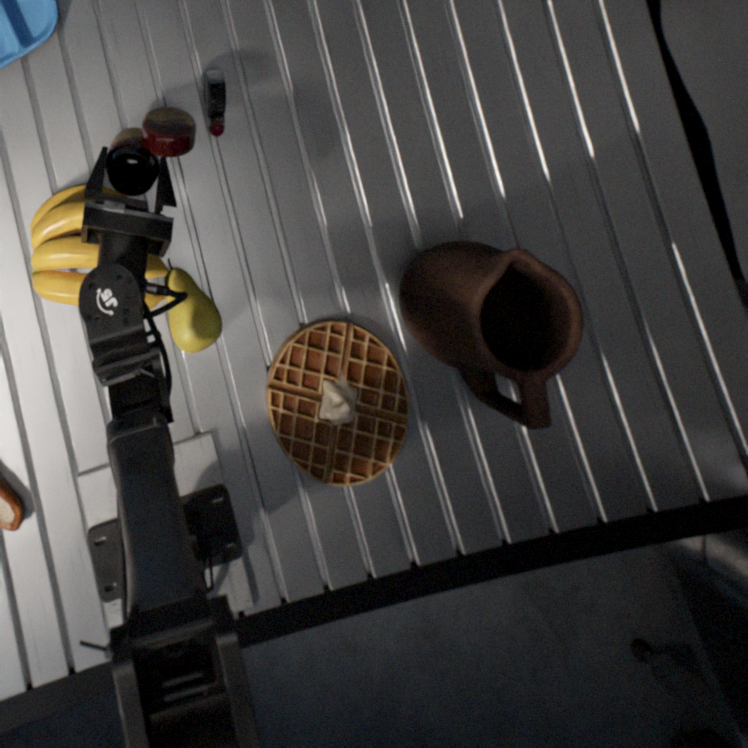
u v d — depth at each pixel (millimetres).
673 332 875
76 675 868
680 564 1379
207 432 872
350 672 1608
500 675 1606
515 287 801
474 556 869
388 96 890
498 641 1608
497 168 885
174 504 552
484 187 884
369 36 894
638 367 874
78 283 795
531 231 881
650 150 884
